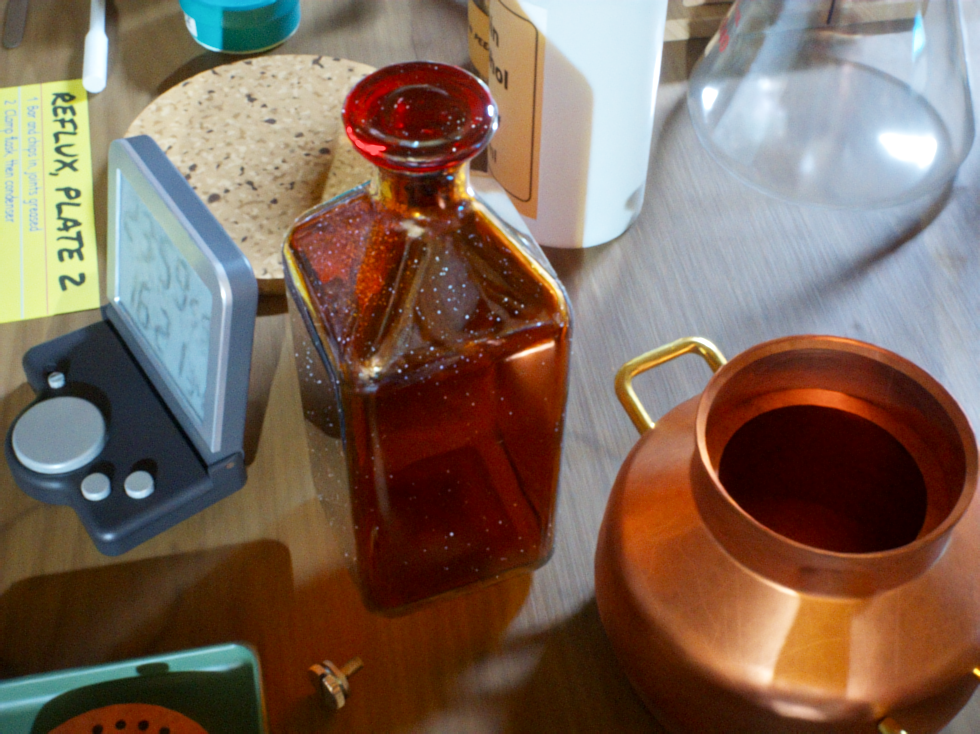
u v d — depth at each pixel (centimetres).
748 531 39.9
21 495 52.4
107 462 51.3
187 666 46.9
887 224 62.3
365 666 48.0
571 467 53.5
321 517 51.9
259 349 57.2
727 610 41.1
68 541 51.1
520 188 59.3
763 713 41.1
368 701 47.1
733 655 40.9
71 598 49.6
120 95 67.5
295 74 67.1
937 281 60.1
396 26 71.3
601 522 47.1
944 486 42.8
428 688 47.5
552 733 46.5
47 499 51.5
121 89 67.8
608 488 52.9
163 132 64.3
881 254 61.1
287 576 50.2
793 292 59.6
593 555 51.0
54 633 48.7
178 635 48.7
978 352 57.5
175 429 52.3
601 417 55.1
